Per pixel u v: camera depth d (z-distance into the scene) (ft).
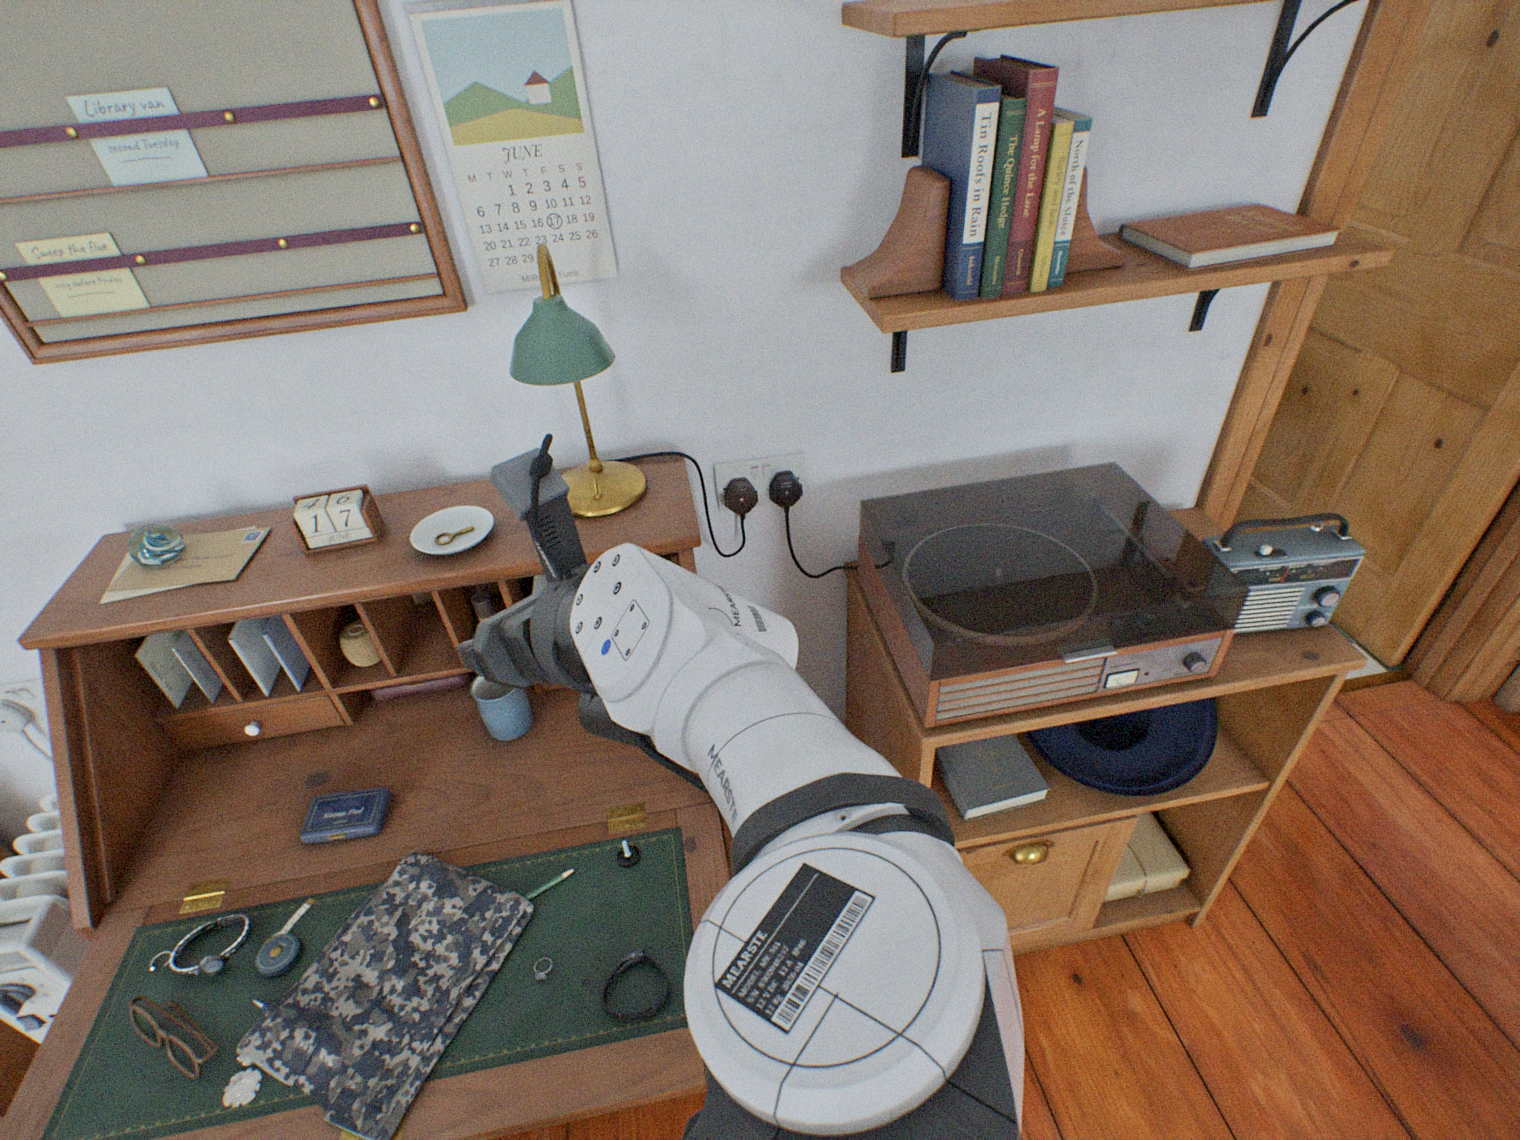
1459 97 5.551
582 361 2.788
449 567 3.245
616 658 1.232
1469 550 6.148
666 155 3.146
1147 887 5.177
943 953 0.628
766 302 3.582
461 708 3.891
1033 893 4.642
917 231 3.068
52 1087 2.659
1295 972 5.050
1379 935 5.189
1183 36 3.195
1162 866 5.123
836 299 3.628
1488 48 5.331
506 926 2.917
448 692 3.983
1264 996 4.948
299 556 3.380
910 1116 0.572
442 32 2.770
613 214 3.247
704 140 3.136
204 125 2.784
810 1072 0.582
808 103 3.117
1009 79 2.808
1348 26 3.276
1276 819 5.892
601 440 3.868
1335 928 5.244
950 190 2.989
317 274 3.158
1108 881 4.691
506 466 1.617
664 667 1.170
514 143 3.013
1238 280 3.192
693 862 3.151
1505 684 6.480
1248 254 3.225
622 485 3.548
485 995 2.798
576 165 3.094
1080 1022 4.904
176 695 3.664
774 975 0.651
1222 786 4.321
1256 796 4.449
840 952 0.652
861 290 3.252
